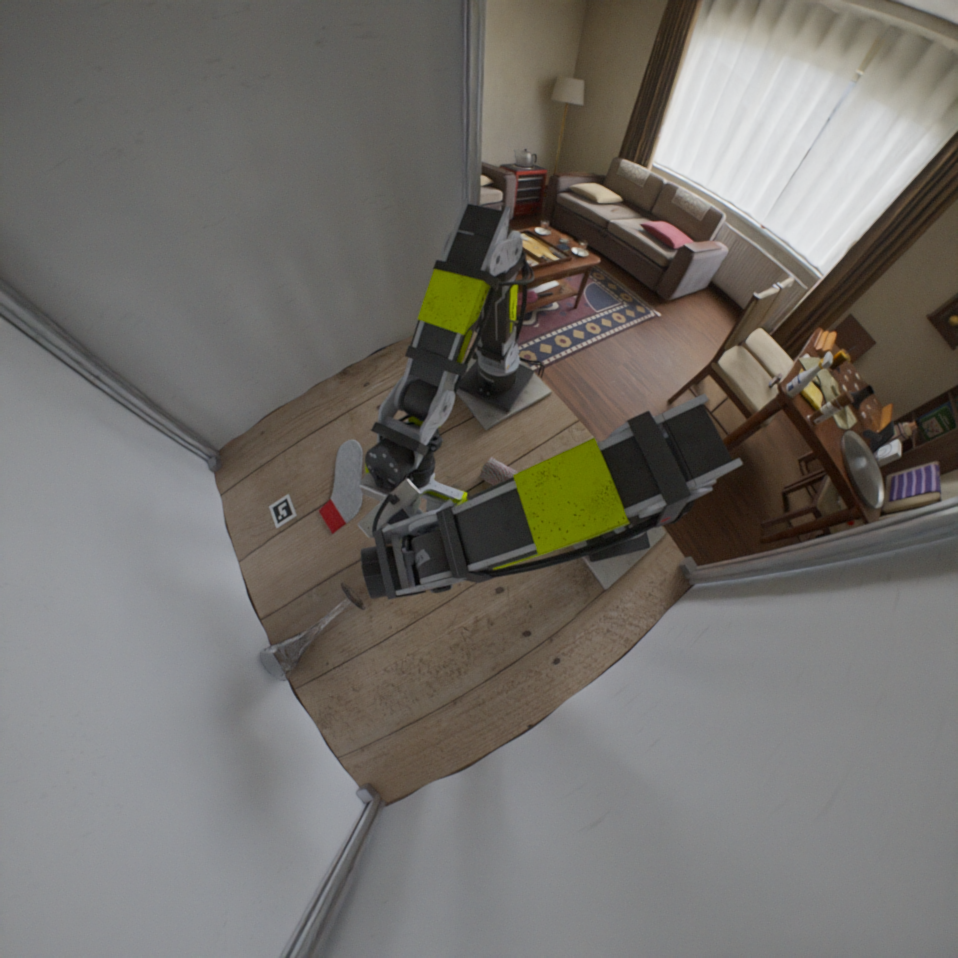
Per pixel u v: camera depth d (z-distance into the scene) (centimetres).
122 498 31.0
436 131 35.4
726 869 7.8
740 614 35.3
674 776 19.1
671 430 20.0
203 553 46.9
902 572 14.1
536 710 49.4
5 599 9.0
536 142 240.8
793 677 18.6
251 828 18.8
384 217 47.2
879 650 11.9
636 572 59.5
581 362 184.7
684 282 189.7
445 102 30.7
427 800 37.2
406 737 46.7
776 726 15.8
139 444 39.4
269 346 56.1
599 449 22.4
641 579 58.9
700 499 153.2
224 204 27.9
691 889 7.9
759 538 144.6
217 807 17.4
